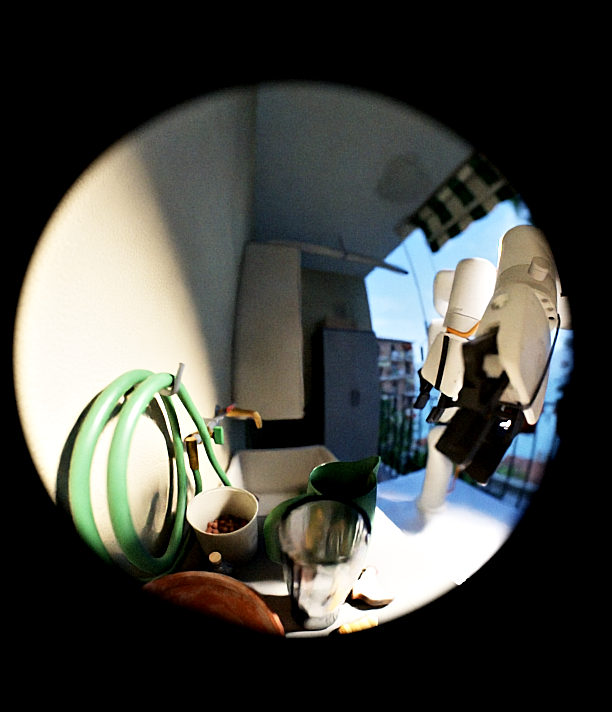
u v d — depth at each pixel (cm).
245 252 91.7
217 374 56.5
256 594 5.7
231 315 78.1
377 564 12.9
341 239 152.9
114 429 7.1
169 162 11.5
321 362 161.3
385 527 20.5
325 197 102.4
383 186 82.8
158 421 20.1
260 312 88.5
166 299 22.3
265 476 71.8
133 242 12.2
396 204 96.7
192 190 20.7
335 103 29.4
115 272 10.8
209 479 37.5
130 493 10.6
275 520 13.8
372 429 154.1
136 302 15.2
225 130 20.8
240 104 18.6
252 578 11.9
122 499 5.2
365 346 164.6
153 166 9.4
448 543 17.6
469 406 7.9
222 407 61.8
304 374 190.7
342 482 25.2
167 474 19.4
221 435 30.6
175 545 10.2
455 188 54.5
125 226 10.1
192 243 27.6
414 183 71.8
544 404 25.3
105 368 10.9
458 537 17.6
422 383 28.1
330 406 149.0
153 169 9.7
